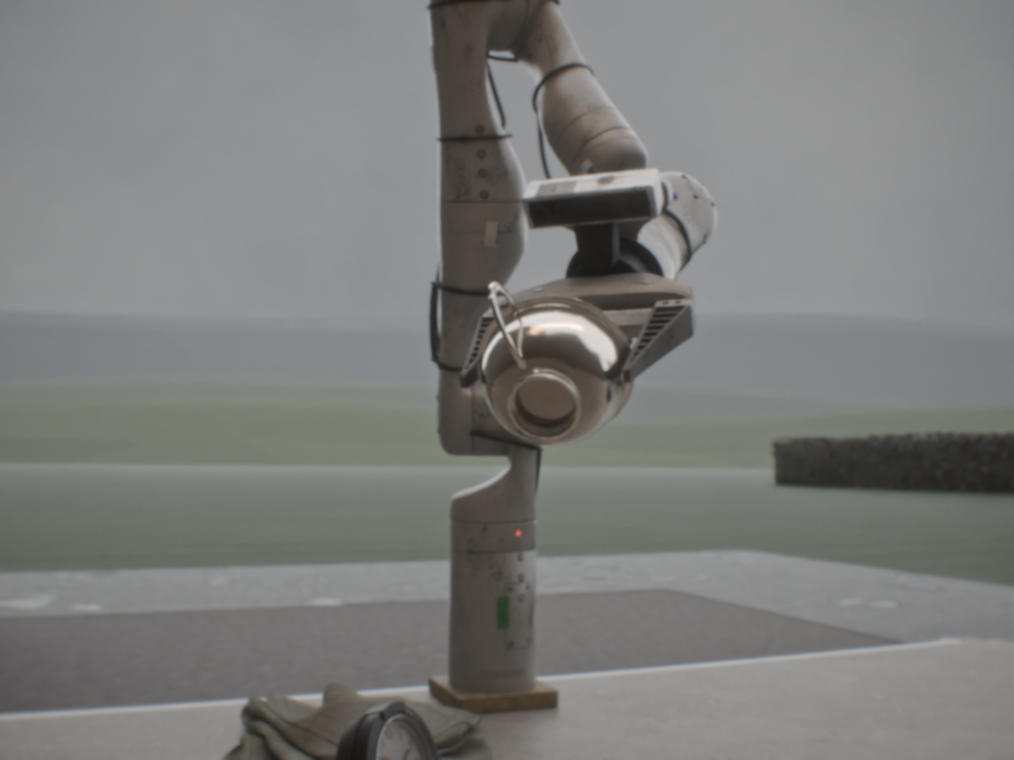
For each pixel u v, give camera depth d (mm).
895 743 880
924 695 1061
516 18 965
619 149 866
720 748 869
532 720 964
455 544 1036
